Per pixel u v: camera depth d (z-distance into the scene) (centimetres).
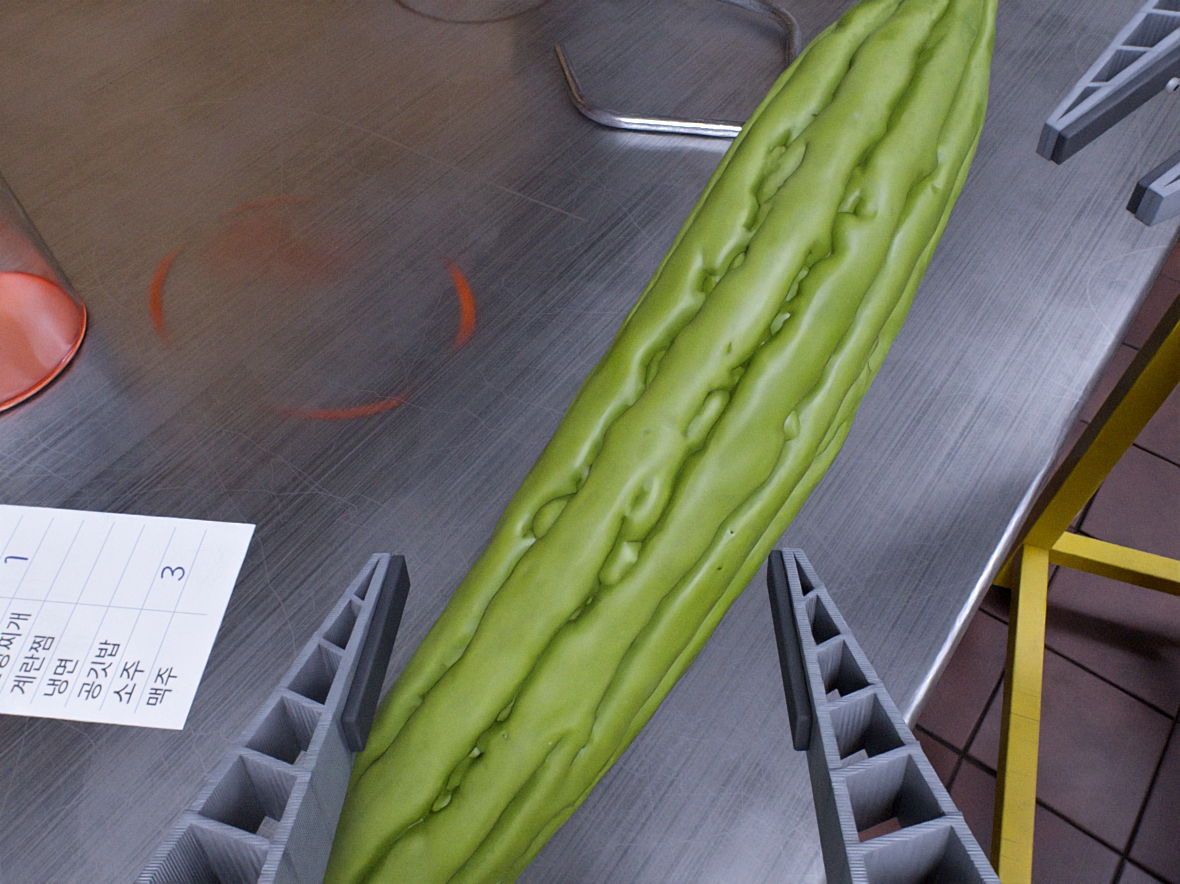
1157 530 136.9
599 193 44.8
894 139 12.4
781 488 12.6
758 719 29.7
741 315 12.0
